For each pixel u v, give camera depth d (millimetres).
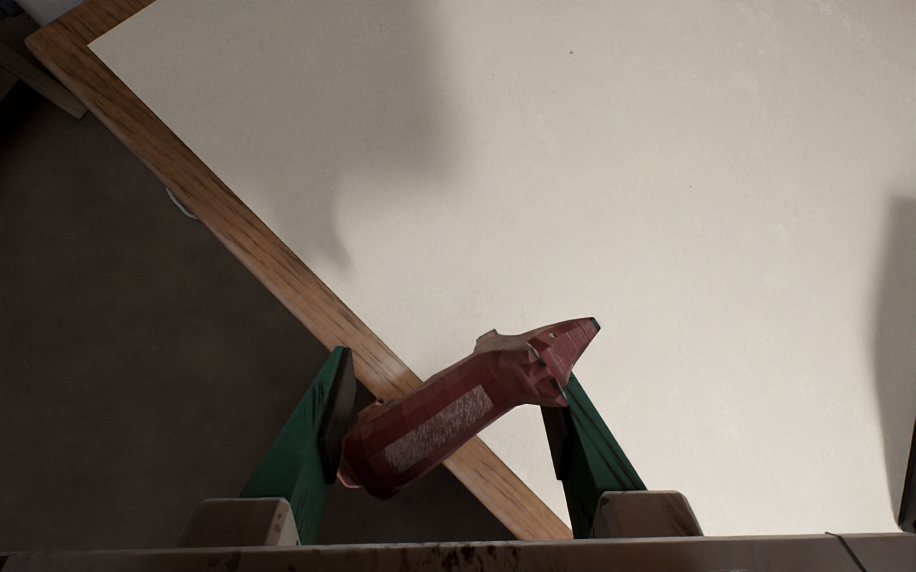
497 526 966
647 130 242
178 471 882
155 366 904
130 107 200
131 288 919
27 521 829
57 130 942
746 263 239
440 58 228
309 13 220
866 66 275
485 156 224
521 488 203
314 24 219
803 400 232
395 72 223
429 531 942
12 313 877
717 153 247
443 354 205
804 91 264
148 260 932
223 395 916
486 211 219
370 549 61
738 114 254
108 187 941
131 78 201
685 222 237
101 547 842
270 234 202
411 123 220
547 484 204
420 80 224
